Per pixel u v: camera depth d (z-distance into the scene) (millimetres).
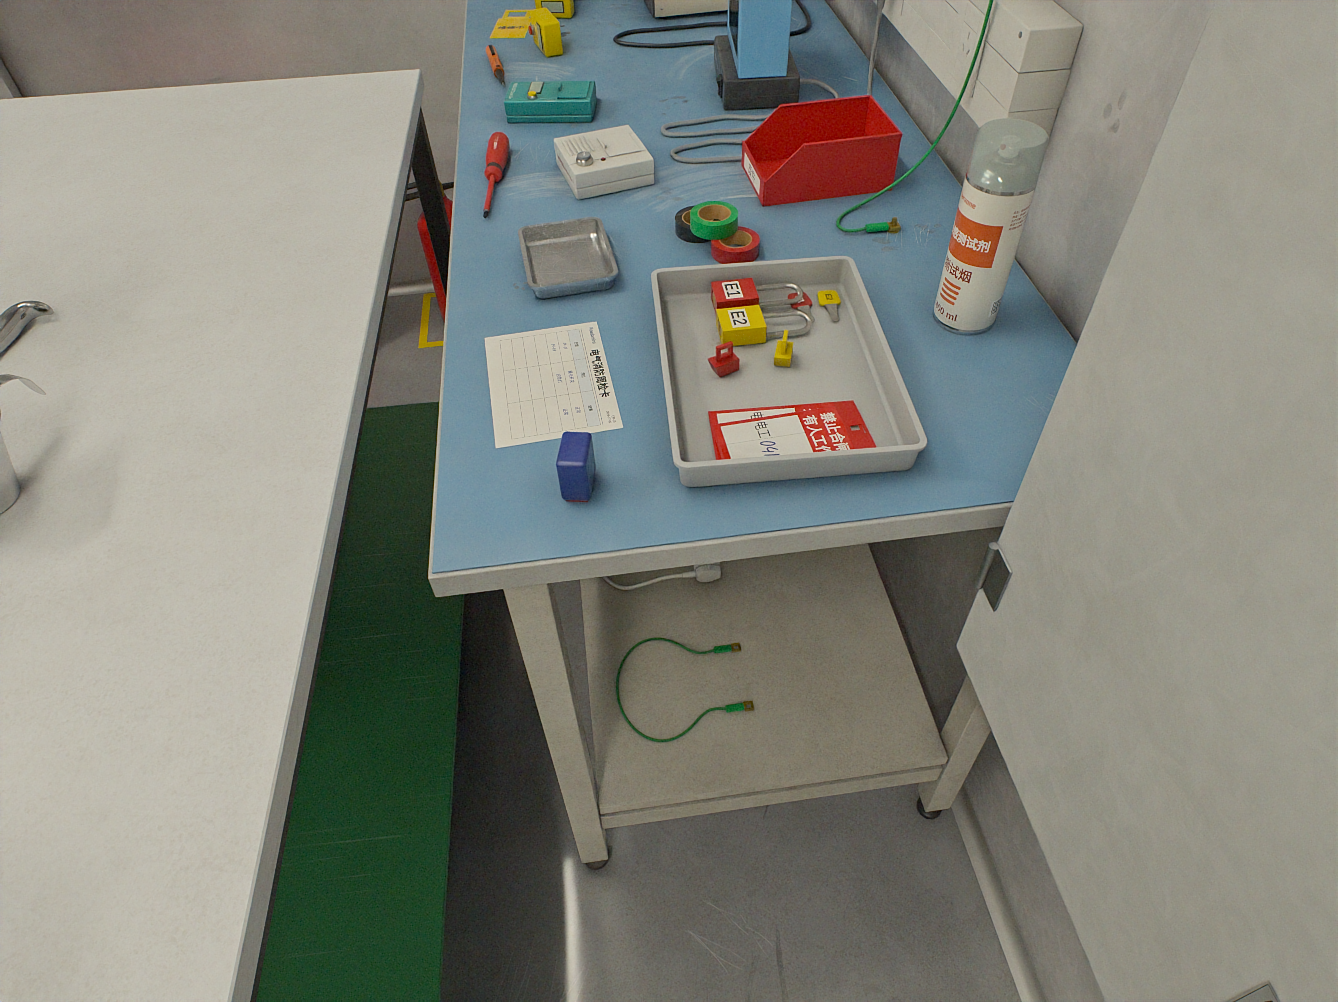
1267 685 391
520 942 1253
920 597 1469
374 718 1250
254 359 815
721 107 1273
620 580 1414
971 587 1251
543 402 842
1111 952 555
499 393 853
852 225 1045
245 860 501
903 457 751
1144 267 442
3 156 1111
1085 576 533
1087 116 841
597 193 1103
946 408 822
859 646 1318
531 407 837
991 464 771
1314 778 371
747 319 884
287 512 683
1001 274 845
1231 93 371
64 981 460
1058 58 848
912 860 1316
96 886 493
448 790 1174
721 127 1229
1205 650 431
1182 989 484
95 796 529
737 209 1077
